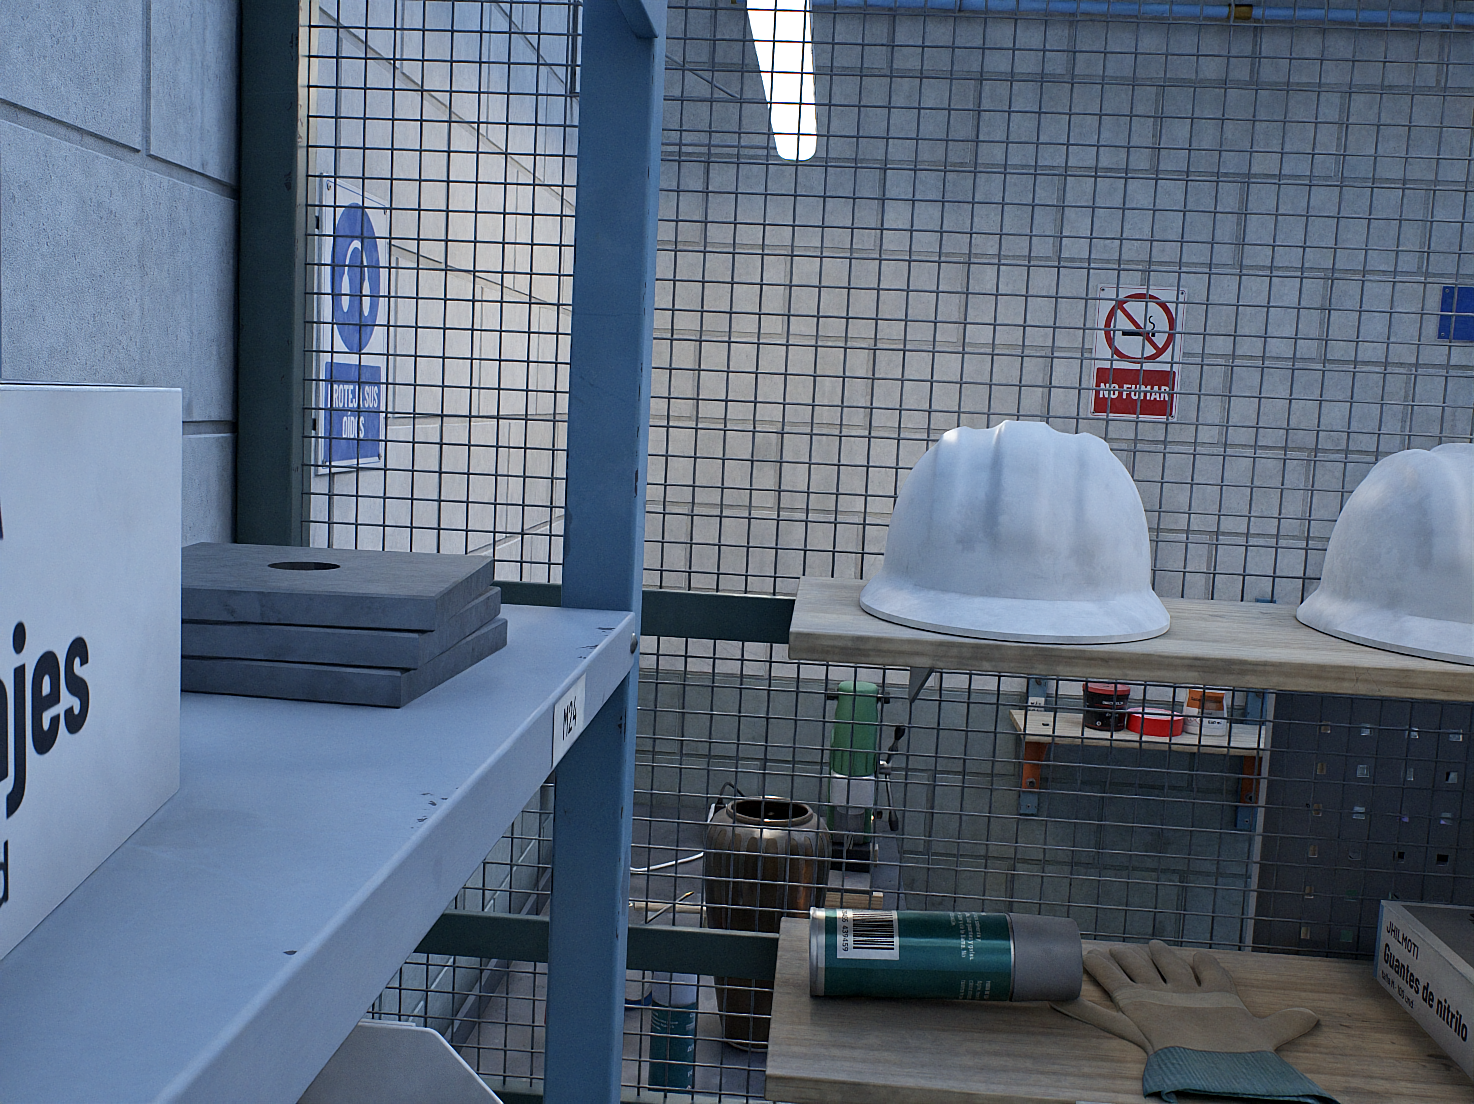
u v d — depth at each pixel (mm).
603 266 658
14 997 228
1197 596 3179
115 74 980
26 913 250
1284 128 1136
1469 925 1083
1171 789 3233
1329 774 1232
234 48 1167
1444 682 864
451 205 1839
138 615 307
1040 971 1011
